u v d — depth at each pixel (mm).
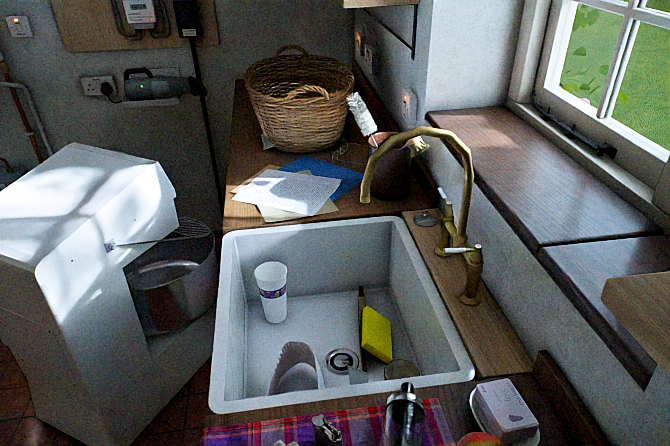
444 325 1066
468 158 1014
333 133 1784
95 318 1575
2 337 1827
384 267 1507
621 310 357
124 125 2645
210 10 2382
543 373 899
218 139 2755
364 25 2270
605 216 981
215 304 2147
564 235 931
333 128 1752
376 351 1268
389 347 1309
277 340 1379
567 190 1070
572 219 975
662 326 328
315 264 1466
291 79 2118
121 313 1669
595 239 926
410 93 1589
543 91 1392
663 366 323
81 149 1751
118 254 1598
